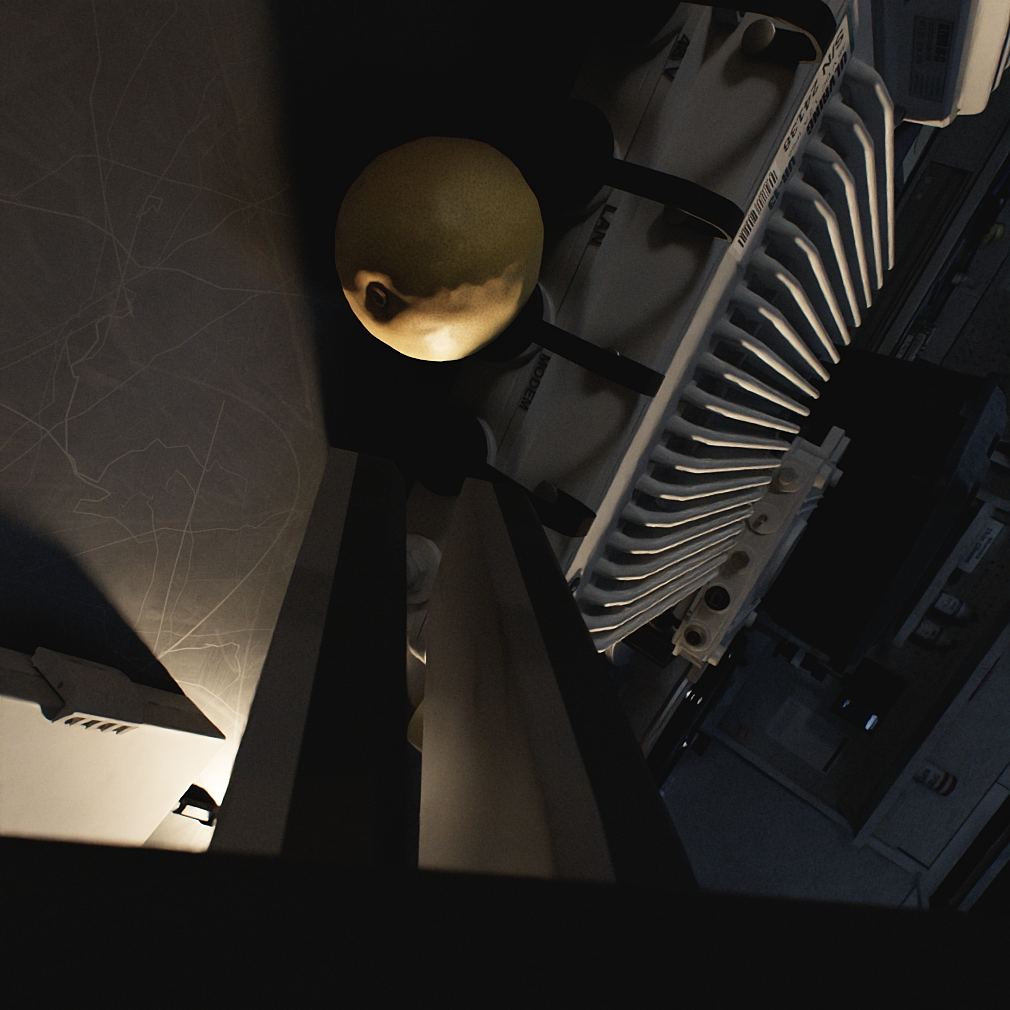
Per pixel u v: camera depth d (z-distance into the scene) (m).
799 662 2.583
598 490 0.256
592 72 0.235
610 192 0.233
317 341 0.221
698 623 0.693
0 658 0.178
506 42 0.222
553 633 0.052
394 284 0.175
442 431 0.259
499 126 0.239
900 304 2.164
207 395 0.198
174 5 0.144
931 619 2.753
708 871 3.262
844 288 0.374
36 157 0.138
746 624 0.890
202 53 0.152
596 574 0.302
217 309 0.187
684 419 0.286
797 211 0.267
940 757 2.750
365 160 0.201
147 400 0.184
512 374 0.257
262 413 0.218
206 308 0.184
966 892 2.348
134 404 0.181
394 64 0.193
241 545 0.240
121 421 0.181
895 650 2.817
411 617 0.288
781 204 0.258
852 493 1.468
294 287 0.204
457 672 0.064
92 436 0.176
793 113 0.219
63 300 0.155
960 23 0.353
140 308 0.170
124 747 0.206
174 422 0.194
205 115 0.159
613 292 0.246
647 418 0.253
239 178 0.173
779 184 0.241
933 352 2.693
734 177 0.224
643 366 0.240
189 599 0.233
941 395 1.611
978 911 5.076
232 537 0.235
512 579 0.059
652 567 0.328
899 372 1.707
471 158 0.177
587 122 0.220
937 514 1.379
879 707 2.538
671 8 0.206
